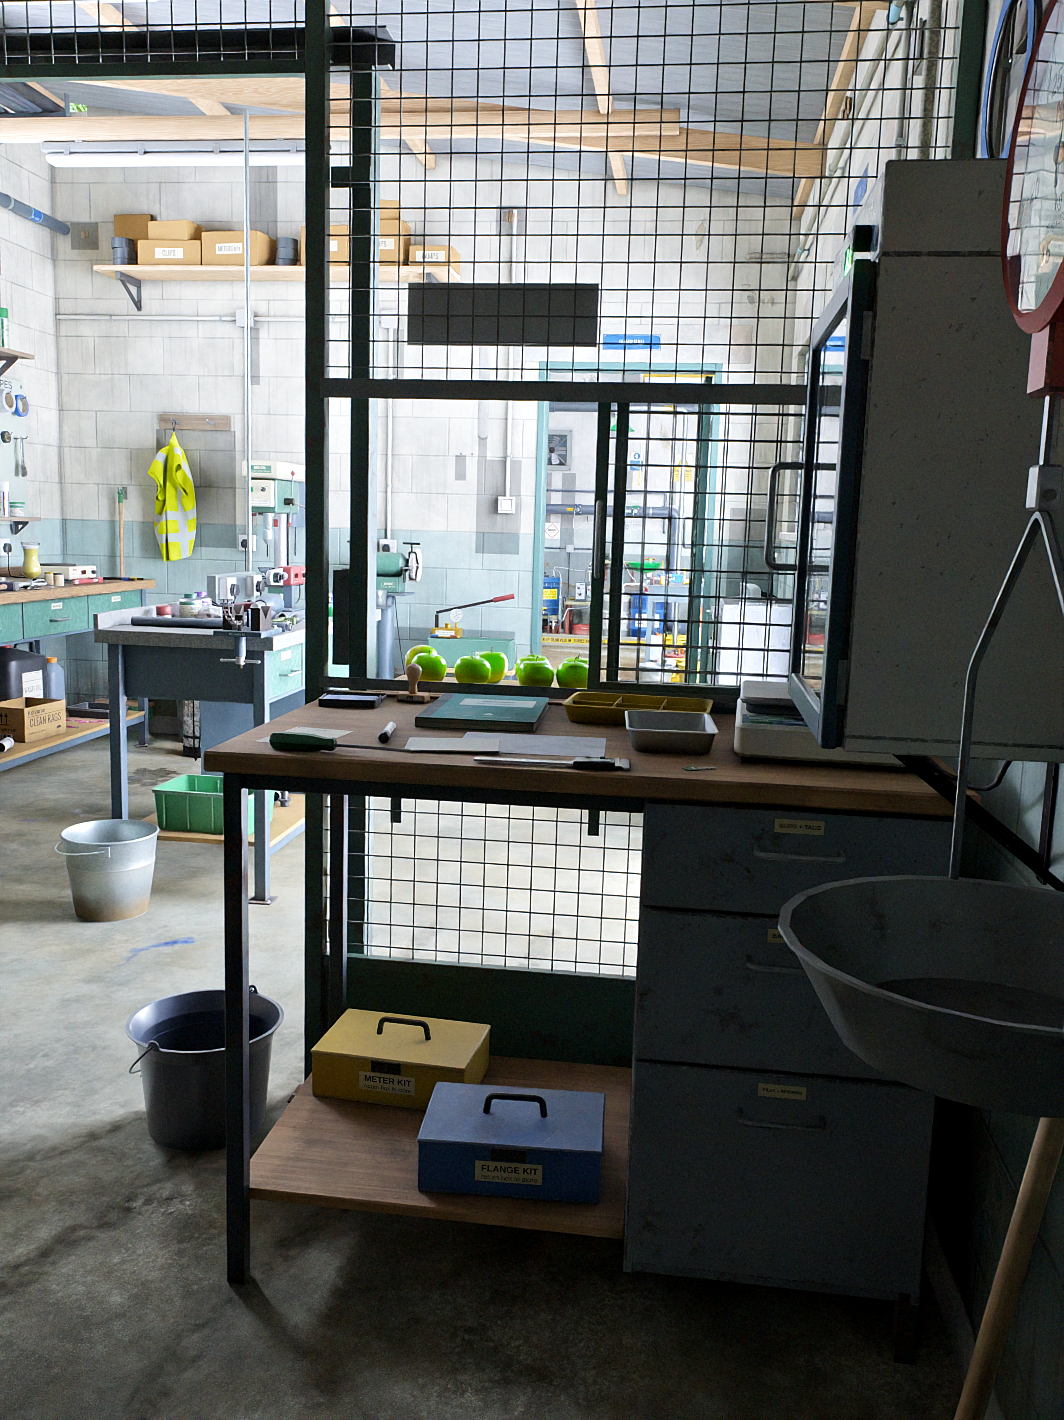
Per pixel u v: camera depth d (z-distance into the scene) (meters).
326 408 2.355
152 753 6.156
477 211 6.076
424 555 6.375
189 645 3.711
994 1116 1.676
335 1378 1.731
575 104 5.003
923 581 1.135
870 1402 1.717
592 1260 2.024
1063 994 0.908
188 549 6.470
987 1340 1.149
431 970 2.488
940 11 2.344
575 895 4.009
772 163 4.786
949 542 1.127
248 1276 1.955
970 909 0.961
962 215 1.084
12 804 5.012
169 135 5.054
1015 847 1.204
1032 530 0.798
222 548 6.525
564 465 12.862
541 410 6.172
